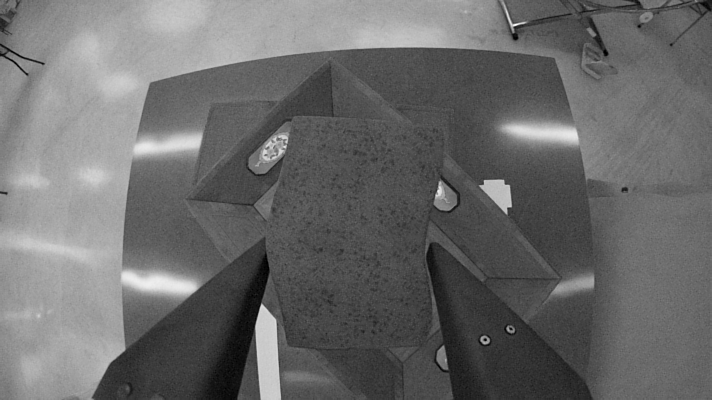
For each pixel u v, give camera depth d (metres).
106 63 1.524
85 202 1.302
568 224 0.340
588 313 0.309
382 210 0.104
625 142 1.032
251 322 0.089
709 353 0.246
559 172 0.356
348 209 0.103
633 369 0.372
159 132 0.444
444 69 0.407
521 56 0.399
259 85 0.436
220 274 0.095
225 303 0.082
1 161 1.592
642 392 0.336
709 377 0.226
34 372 1.124
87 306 1.172
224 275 0.095
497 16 1.241
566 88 1.123
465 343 0.072
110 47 1.560
